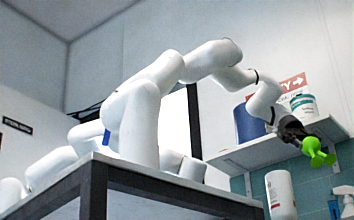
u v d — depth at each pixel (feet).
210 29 8.437
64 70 10.681
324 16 7.069
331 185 5.971
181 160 4.871
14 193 5.267
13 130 8.254
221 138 7.339
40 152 8.547
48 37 10.630
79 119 9.672
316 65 6.820
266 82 5.282
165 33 9.148
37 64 10.058
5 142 8.035
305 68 6.913
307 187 6.153
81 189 2.677
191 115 7.854
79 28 10.705
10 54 9.539
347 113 6.240
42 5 10.038
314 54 6.914
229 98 7.555
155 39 9.261
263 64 7.409
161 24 9.331
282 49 7.300
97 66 10.083
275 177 4.328
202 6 8.807
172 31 9.046
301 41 7.144
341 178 5.929
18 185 5.328
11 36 9.731
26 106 8.674
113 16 10.437
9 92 8.482
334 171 5.998
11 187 5.280
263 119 5.524
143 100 3.752
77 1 9.995
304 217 6.021
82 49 10.692
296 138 5.011
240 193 6.723
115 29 10.217
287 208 4.170
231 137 7.231
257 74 5.202
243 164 6.582
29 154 8.339
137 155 3.520
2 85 8.415
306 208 6.051
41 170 5.410
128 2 10.101
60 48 10.830
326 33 6.925
